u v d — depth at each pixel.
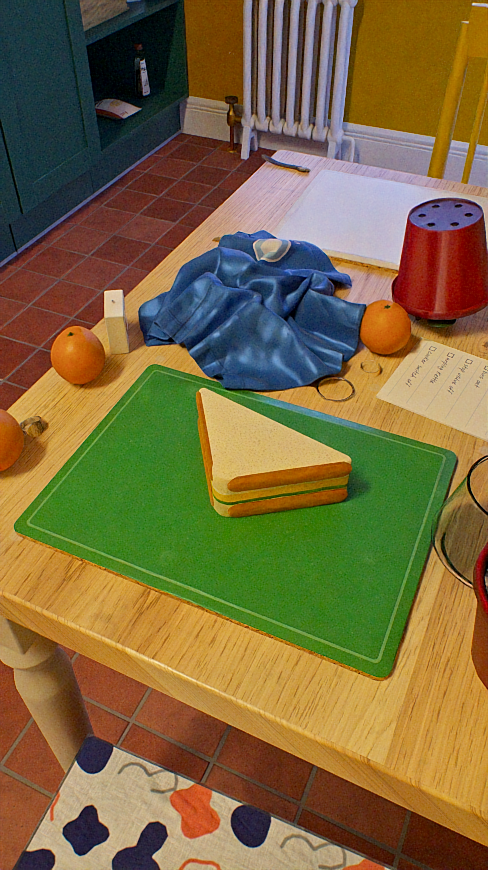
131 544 0.502
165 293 0.714
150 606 0.473
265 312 0.642
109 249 2.290
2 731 1.165
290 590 0.474
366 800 1.086
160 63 2.817
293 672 0.438
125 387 0.635
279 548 0.499
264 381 0.633
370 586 0.476
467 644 0.452
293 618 0.458
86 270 2.197
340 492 0.519
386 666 0.435
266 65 2.575
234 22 2.608
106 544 0.502
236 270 0.696
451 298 0.651
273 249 0.747
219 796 0.668
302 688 0.431
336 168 0.967
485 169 2.543
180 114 2.933
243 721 0.439
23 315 2.024
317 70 2.591
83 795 0.669
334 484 0.514
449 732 0.411
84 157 2.335
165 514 0.521
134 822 0.652
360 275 0.770
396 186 0.912
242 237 0.780
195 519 0.518
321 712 0.420
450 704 0.423
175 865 0.627
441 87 2.445
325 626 0.454
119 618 0.466
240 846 0.637
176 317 0.675
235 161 2.776
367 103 2.590
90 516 0.520
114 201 2.536
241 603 0.467
